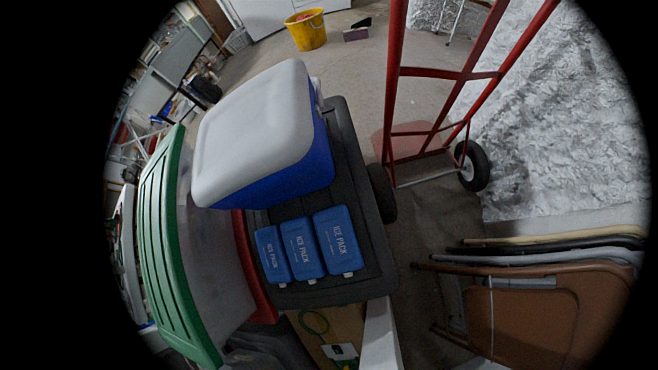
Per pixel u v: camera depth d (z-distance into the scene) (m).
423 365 0.674
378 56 1.010
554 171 0.310
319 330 0.467
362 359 0.254
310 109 0.232
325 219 0.405
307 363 0.433
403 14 0.137
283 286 0.379
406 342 0.716
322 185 0.404
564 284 0.153
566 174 0.264
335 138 0.476
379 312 0.497
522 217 0.508
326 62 1.005
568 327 0.104
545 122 0.284
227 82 1.046
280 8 0.847
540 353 0.142
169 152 0.157
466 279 0.777
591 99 0.105
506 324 0.280
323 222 0.402
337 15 1.189
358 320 0.479
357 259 0.389
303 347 0.491
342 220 0.403
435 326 0.703
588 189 0.181
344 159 0.466
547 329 0.153
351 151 0.461
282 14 0.945
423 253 0.804
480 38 0.165
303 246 0.392
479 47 0.188
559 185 0.300
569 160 0.242
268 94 0.211
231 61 1.132
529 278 0.264
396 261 0.799
